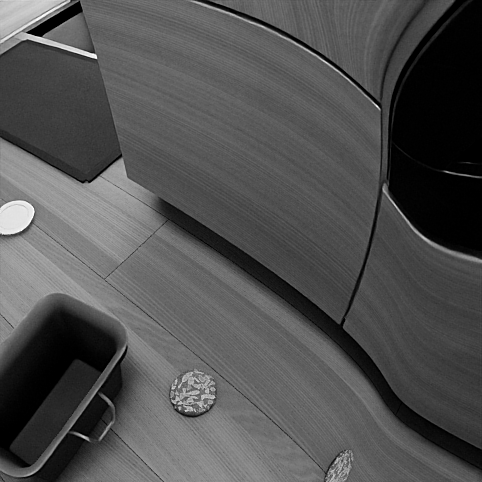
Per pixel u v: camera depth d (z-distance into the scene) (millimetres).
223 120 468
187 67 458
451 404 291
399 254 296
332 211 396
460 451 345
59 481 590
